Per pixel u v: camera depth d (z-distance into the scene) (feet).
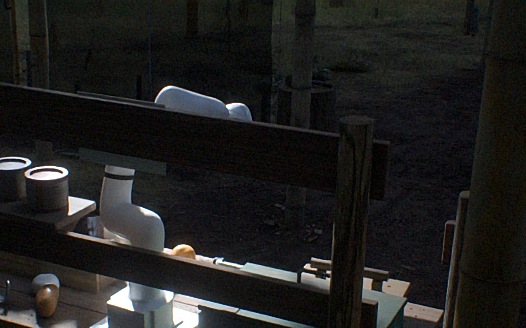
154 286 6.124
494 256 4.344
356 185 5.047
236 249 14.579
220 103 6.709
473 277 4.420
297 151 5.357
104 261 6.251
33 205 6.536
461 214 5.413
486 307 4.437
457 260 5.503
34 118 6.151
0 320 6.882
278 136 5.383
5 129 6.291
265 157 5.463
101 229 7.383
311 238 15.080
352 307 5.313
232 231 15.311
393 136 21.210
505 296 4.411
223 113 6.696
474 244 4.392
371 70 27.963
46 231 6.402
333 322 5.359
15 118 6.223
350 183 5.045
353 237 5.155
